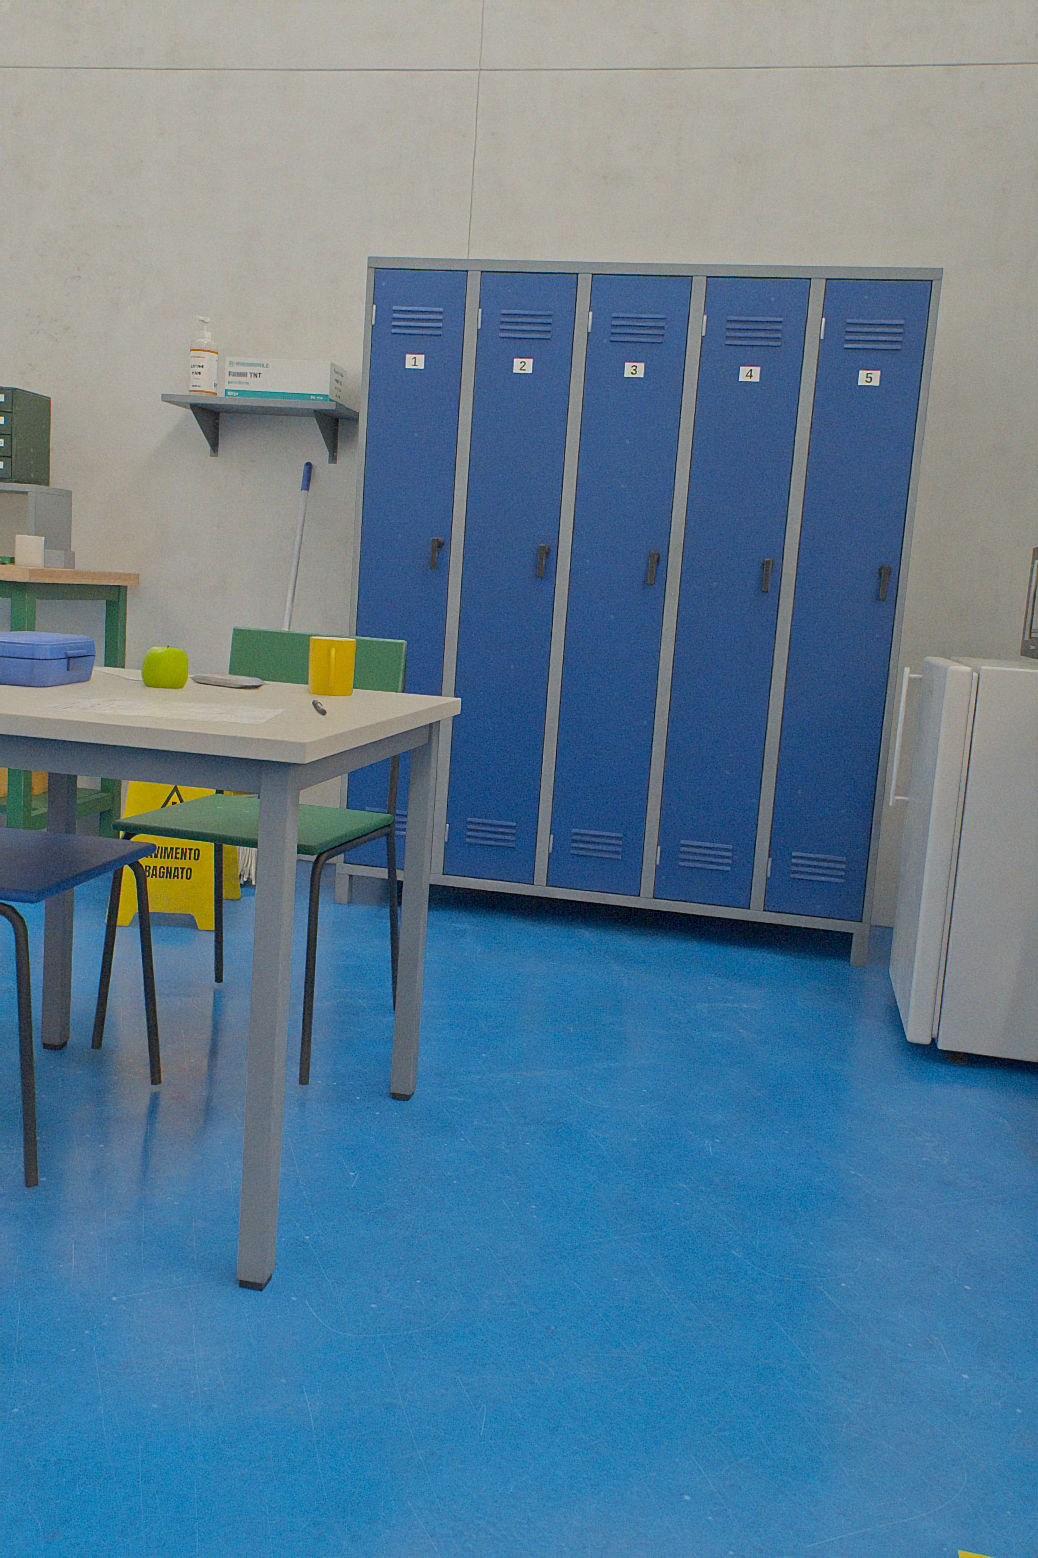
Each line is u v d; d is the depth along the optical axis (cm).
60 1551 131.8
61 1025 260.9
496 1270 189.4
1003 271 383.4
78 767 176.9
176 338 434.5
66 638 216.7
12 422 421.4
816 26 386.0
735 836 366.1
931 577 396.6
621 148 400.3
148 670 221.6
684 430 356.4
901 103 383.8
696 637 362.0
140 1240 191.2
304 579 435.3
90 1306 173.9
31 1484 140.7
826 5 384.8
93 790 447.8
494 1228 201.6
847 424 348.1
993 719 278.0
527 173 406.5
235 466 435.6
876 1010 324.8
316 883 247.8
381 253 418.1
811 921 364.6
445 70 408.3
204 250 429.3
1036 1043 283.8
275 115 419.8
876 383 345.5
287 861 172.3
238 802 285.0
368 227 418.0
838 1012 321.0
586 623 367.5
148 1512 137.7
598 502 363.1
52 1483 141.0
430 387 368.7
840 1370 171.3
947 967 285.7
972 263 384.8
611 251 404.2
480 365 365.3
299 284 424.4
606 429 360.5
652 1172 224.9
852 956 363.5
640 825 371.0
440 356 367.2
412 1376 163.3
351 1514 139.2
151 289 434.3
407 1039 246.2
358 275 420.3
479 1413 157.1
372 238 418.1
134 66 427.0
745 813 364.8
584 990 323.8
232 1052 266.5
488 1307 179.7
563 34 399.9
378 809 385.6
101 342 439.8
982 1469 154.1
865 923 361.9
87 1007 287.4
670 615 362.7
